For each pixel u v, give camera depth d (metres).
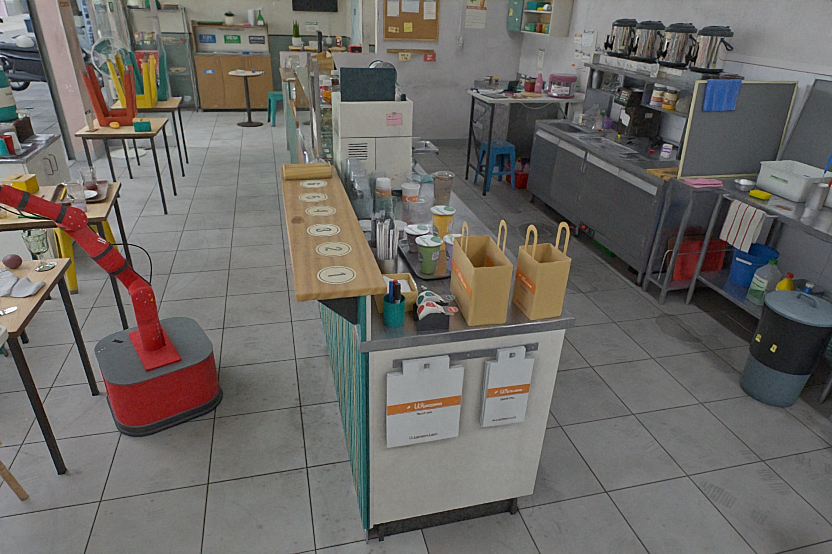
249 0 8.575
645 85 4.300
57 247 3.613
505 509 2.147
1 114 3.587
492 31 6.819
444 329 1.653
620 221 3.992
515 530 2.080
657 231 3.643
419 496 1.954
